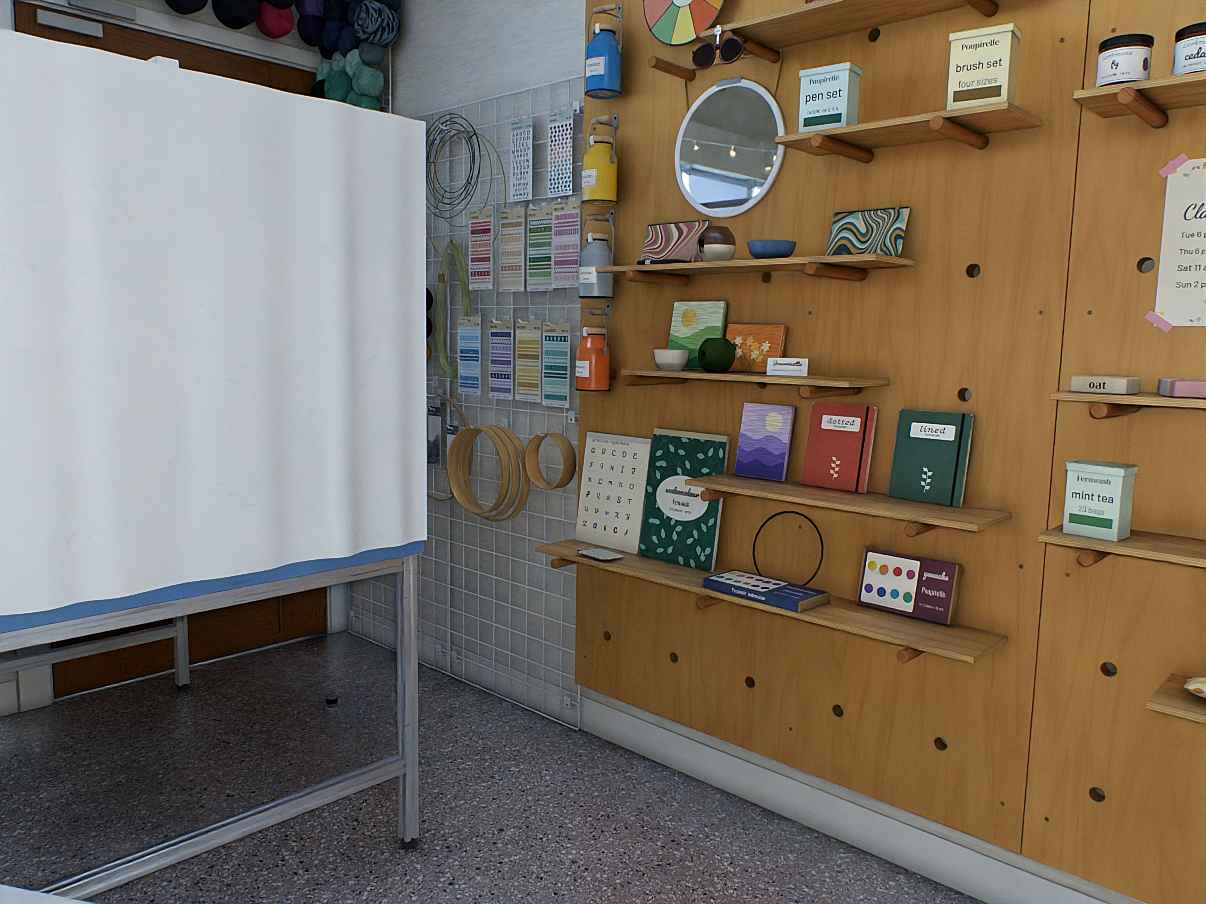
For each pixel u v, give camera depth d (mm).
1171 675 1549
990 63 1569
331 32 3032
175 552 1574
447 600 3041
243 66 3012
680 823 2162
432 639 3137
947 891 1915
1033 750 1738
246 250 1601
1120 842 1647
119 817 2140
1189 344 1514
